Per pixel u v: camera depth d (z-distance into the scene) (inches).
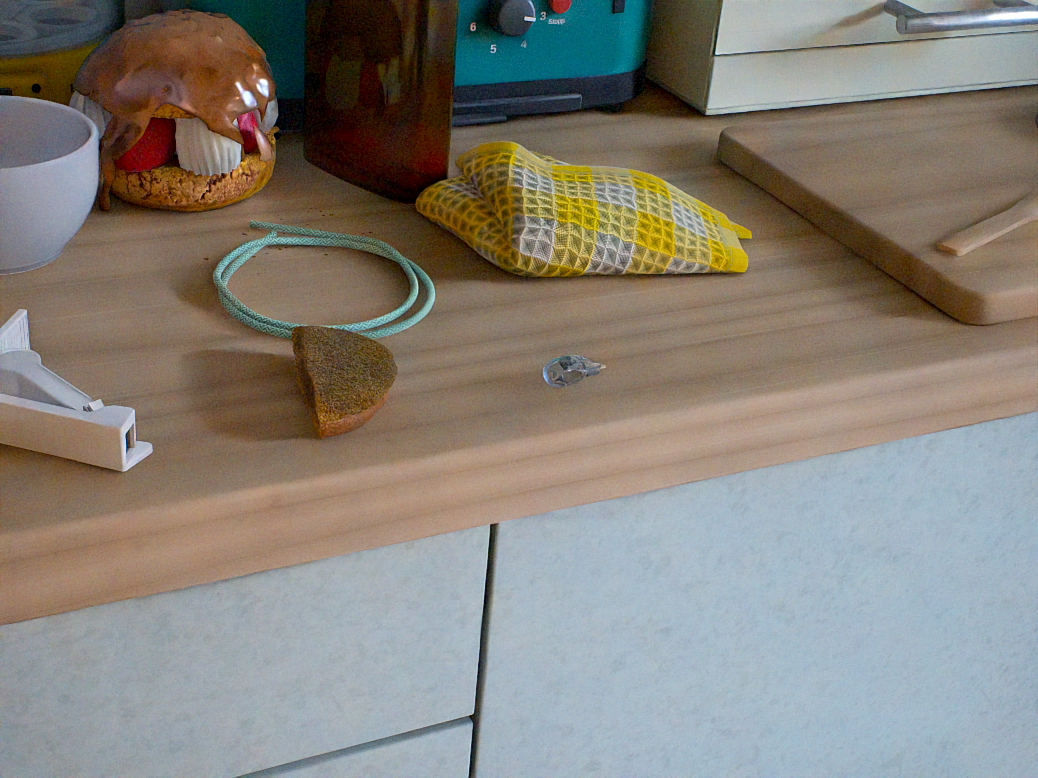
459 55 35.77
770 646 31.78
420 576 26.65
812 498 30.15
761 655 31.79
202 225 31.18
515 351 27.58
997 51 41.92
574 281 30.30
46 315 27.34
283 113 34.68
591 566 28.37
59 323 27.12
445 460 24.40
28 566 21.97
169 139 30.82
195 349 26.70
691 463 26.81
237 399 25.35
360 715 27.62
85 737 25.14
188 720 25.92
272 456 23.94
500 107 36.77
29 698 24.29
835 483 30.24
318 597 25.88
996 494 32.65
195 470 23.43
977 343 29.33
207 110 30.05
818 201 33.39
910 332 29.52
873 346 28.88
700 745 32.34
